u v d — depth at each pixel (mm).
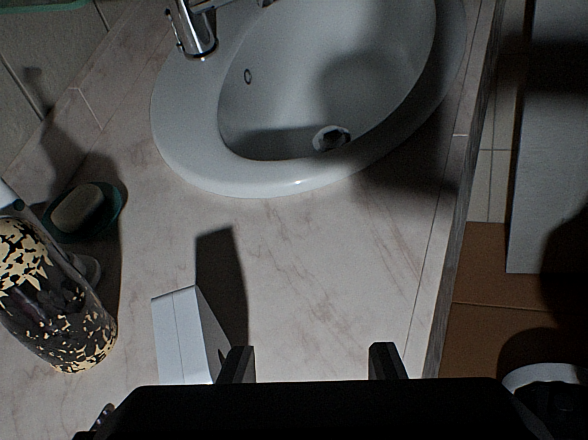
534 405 1124
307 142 966
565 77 1078
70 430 583
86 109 820
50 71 778
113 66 862
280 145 967
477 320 1495
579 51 1035
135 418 139
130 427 135
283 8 948
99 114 846
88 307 580
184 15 818
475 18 825
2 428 601
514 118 1370
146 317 644
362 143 695
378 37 1009
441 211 642
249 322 612
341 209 674
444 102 740
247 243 675
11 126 729
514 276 1545
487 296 1528
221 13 932
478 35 802
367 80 1017
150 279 674
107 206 740
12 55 718
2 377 638
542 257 1474
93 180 798
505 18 1191
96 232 710
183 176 745
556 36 1020
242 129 890
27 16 733
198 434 133
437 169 678
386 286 602
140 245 709
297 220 679
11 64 719
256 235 679
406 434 131
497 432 131
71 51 808
